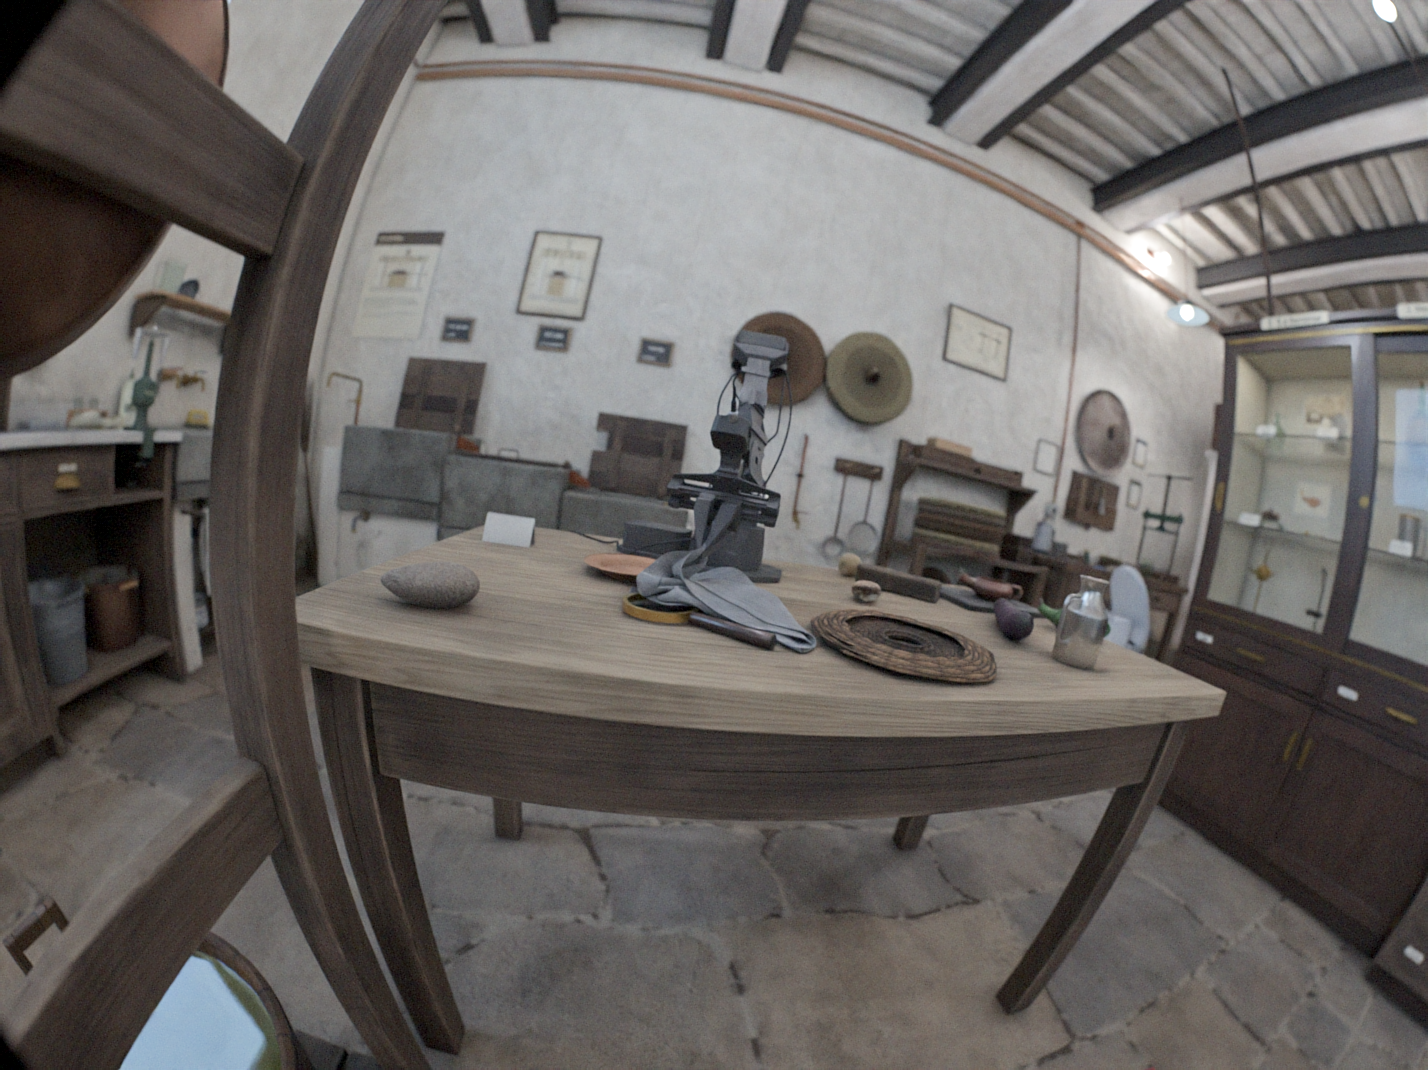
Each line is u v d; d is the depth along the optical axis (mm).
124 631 802
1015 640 699
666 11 1992
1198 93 1456
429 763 396
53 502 448
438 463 2032
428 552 618
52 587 540
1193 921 841
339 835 827
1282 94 969
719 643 486
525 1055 512
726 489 659
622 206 2447
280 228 173
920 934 924
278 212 165
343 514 1998
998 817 1426
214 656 1254
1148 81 1605
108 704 711
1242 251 2682
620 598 582
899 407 2836
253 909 525
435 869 855
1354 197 1207
